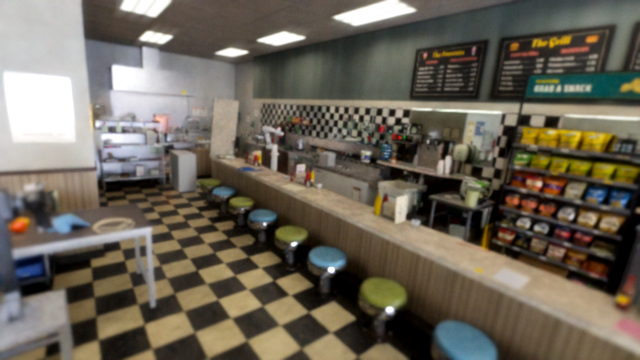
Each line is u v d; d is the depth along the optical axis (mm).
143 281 2894
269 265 3391
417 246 2392
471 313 2200
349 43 5309
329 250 2945
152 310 2499
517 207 3281
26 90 2604
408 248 2439
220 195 4676
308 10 4133
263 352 2157
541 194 3011
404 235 2603
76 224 2286
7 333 1547
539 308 1742
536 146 3011
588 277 3073
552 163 2972
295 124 6993
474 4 3477
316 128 6675
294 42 6111
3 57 2470
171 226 4252
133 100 8105
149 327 2305
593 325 1551
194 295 2746
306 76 6363
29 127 2671
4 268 1570
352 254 3156
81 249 3136
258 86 8046
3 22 2424
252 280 3065
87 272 2963
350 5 3839
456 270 2130
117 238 2221
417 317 2574
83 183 3023
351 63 5313
